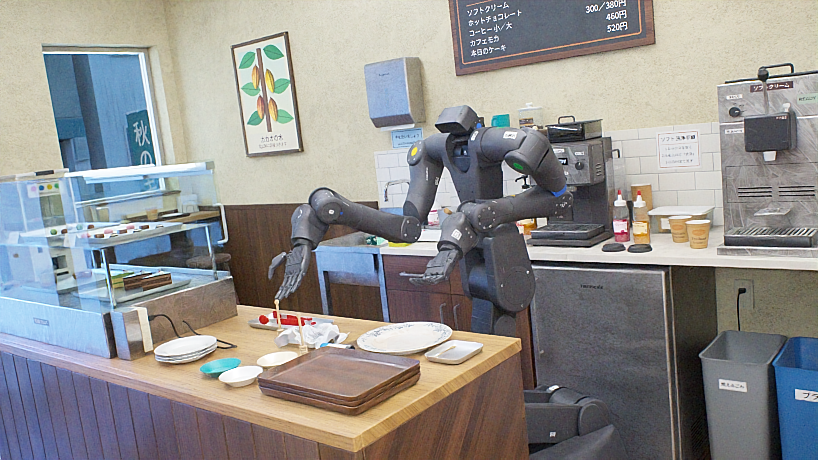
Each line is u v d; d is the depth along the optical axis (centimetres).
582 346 269.3
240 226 486.1
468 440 154.6
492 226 199.8
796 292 273.8
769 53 264.5
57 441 212.2
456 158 216.7
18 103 423.6
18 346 218.8
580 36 307.2
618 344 259.8
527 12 320.8
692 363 267.7
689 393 265.2
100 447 193.9
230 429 151.2
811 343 255.4
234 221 489.4
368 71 372.4
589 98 312.4
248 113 458.4
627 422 263.3
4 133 417.6
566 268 267.8
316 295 449.5
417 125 375.3
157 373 176.2
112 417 185.8
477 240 199.2
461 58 347.5
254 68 446.7
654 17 288.4
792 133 223.2
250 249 483.8
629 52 297.5
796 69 259.9
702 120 284.1
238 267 496.2
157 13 494.3
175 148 506.0
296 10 416.0
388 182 360.4
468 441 154.6
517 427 170.7
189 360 181.8
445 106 361.7
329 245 350.2
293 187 446.2
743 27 268.4
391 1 371.1
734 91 237.7
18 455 235.5
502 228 213.1
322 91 414.8
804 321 273.8
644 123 299.0
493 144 197.8
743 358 271.2
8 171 419.5
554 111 324.1
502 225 213.8
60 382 202.8
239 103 460.8
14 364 223.0
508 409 167.4
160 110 505.9
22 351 216.3
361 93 396.0
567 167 277.0
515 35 326.7
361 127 400.7
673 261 240.7
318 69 413.6
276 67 433.7
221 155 486.9
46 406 212.6
